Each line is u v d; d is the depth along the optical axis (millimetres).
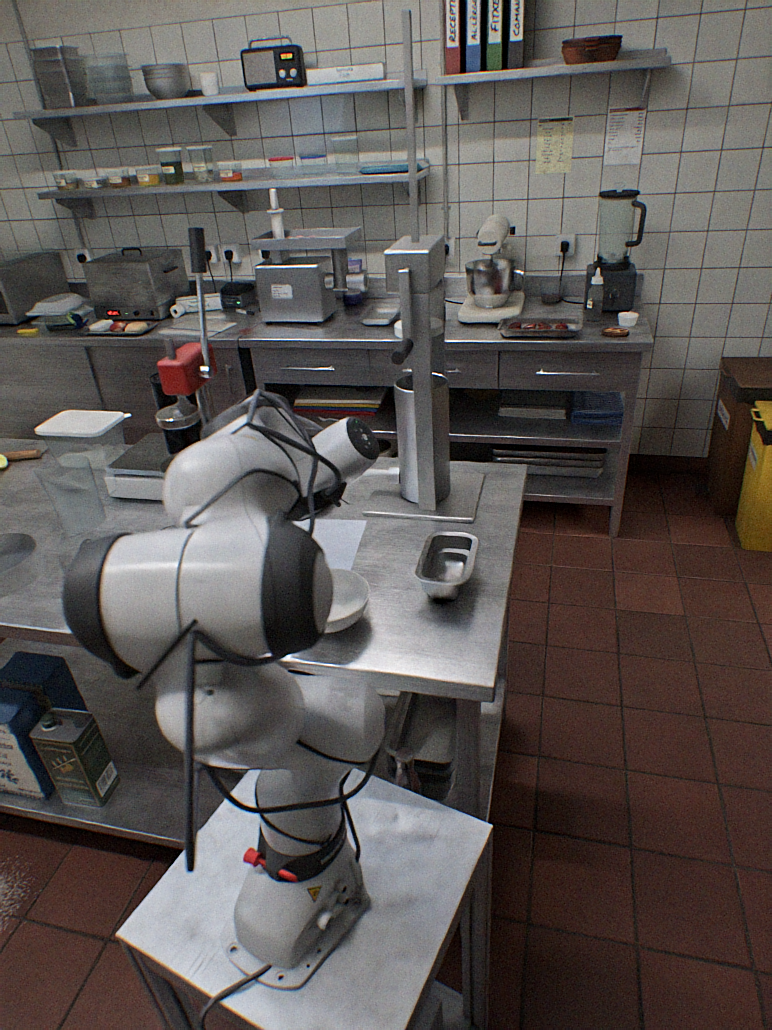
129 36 3044
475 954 1212
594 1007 1484
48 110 3021
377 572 1388
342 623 1189
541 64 2730
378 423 3107
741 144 2716
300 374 2971
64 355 3247
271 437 701
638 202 2654
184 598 516
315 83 2747
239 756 588
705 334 3117
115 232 3546
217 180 3158
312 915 896
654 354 3217
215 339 2948
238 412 748
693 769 1982
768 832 1802
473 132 2918
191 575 519
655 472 3518
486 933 1205
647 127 2761
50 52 2957
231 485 572
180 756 1895
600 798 1921
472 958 1239
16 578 1404
